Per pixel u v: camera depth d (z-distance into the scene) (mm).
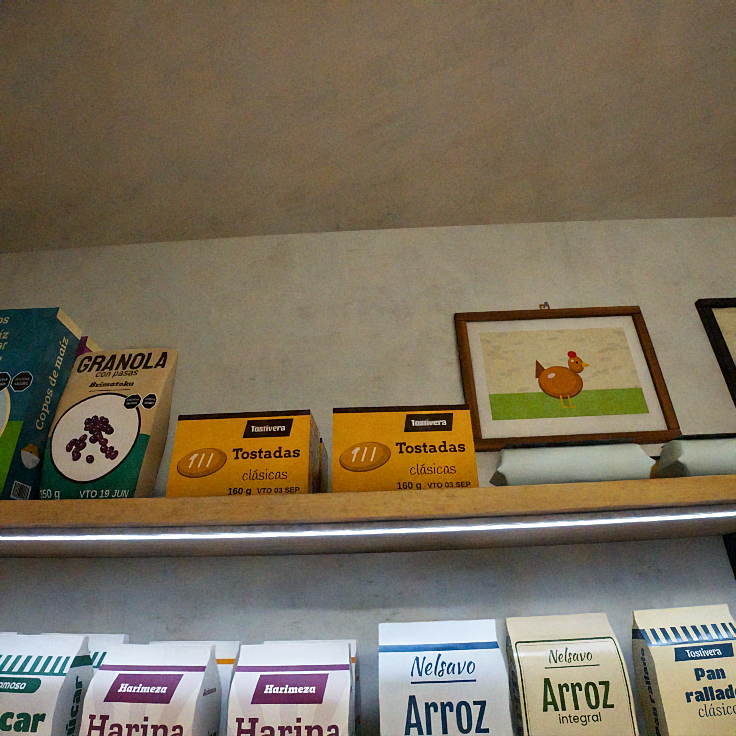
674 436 738
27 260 991
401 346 853
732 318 840
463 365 812
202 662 444
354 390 818
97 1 591
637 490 446
